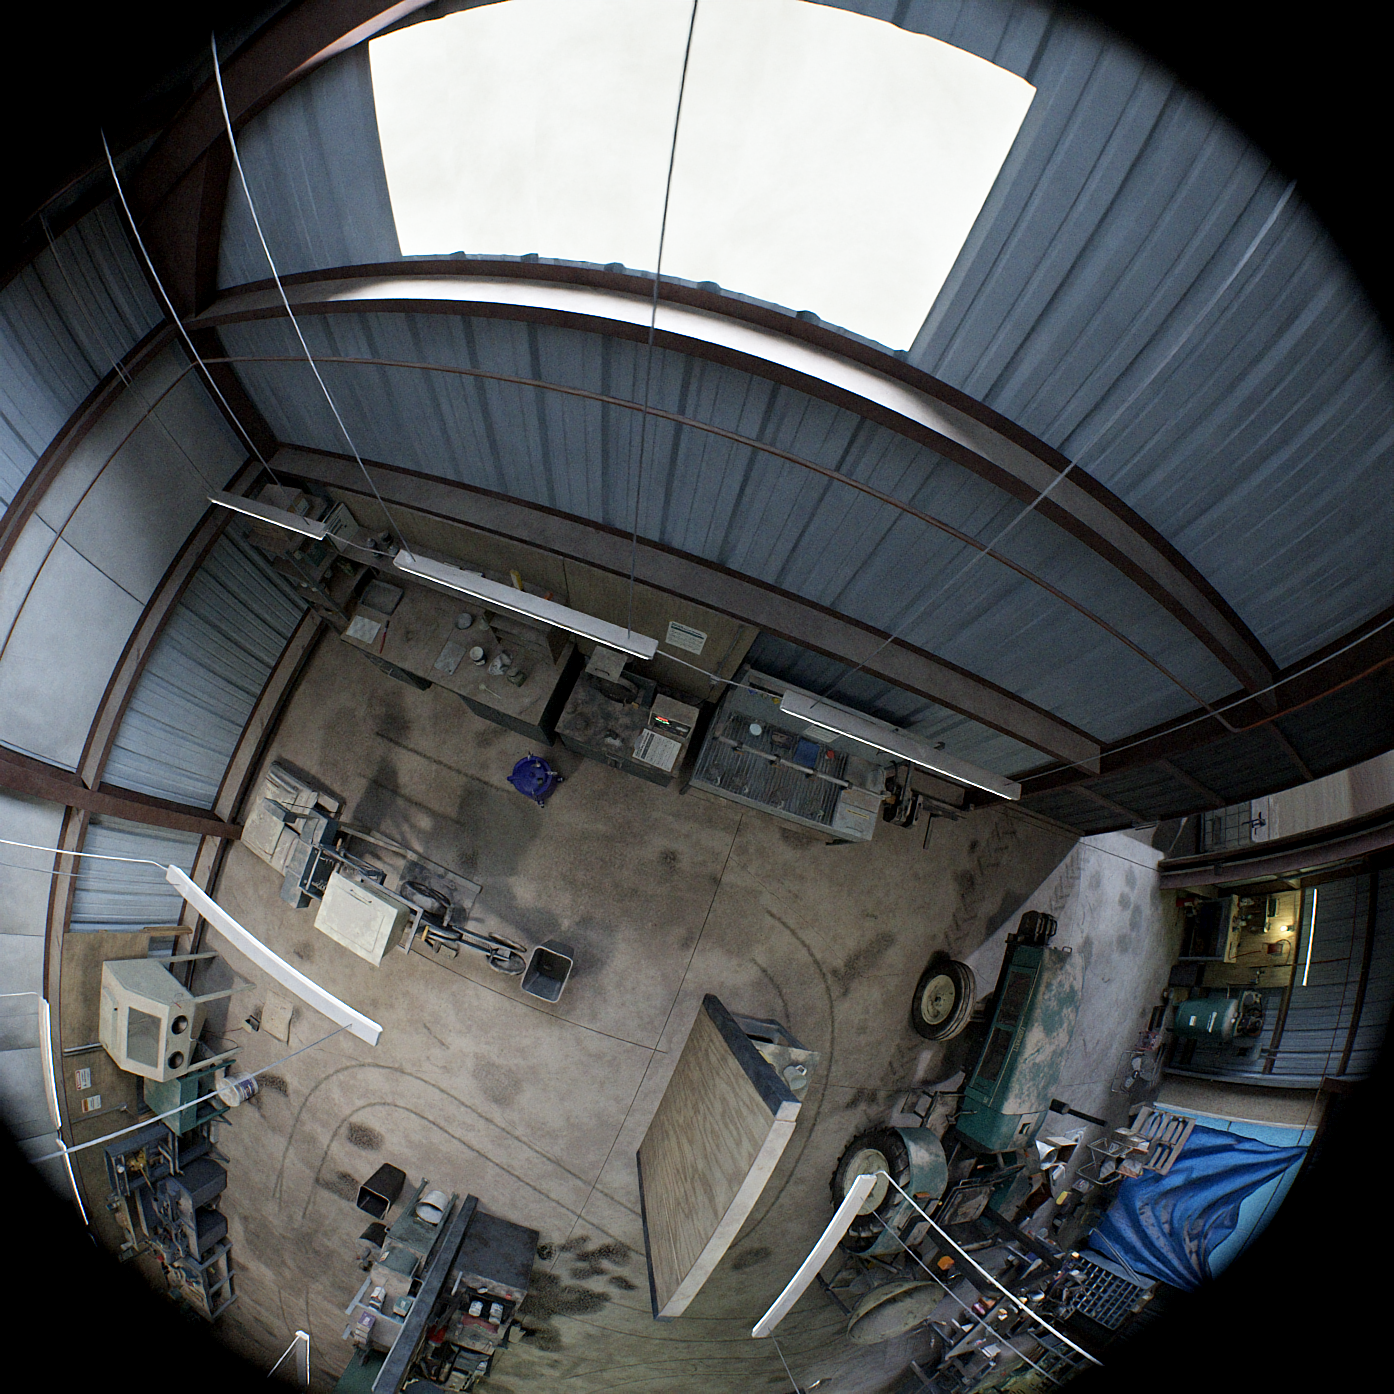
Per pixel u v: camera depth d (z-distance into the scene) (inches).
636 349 55.36
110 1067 44.80
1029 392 39.36
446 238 41.91
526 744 156.54
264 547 96.60
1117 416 17.99
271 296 47.10
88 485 43.25
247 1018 105.22
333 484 95.80
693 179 31.59
